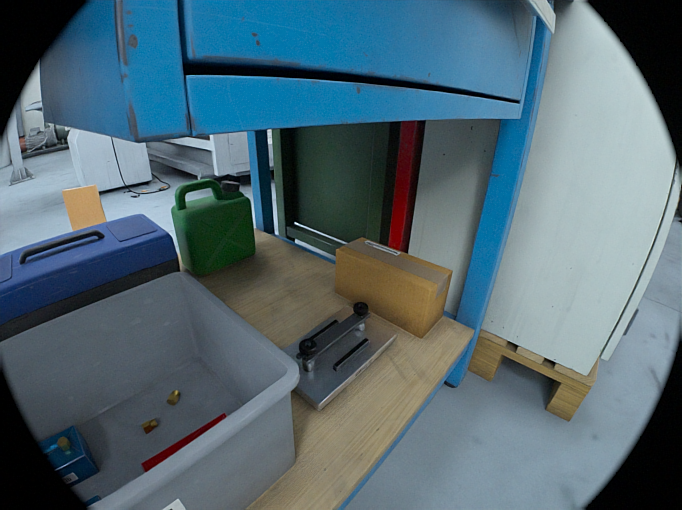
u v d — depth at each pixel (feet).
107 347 1.377
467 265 2.299
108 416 1.403
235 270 2.764
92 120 0.407
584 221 1.679
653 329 2.984
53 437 1.104
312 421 1.481
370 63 0.506
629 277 1.585
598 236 1.648
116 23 0.242
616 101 1.371
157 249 1.978
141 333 1.495
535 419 2.148
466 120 1.963
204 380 1.661
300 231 3.761
